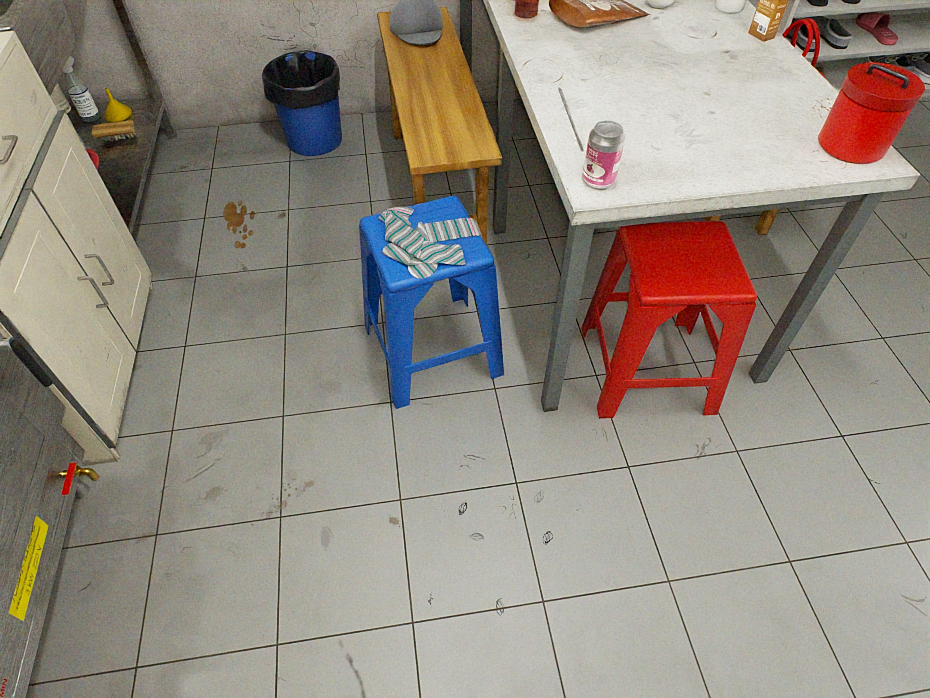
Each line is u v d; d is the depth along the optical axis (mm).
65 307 1491
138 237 2261
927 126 2668
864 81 1209
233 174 2487
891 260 2168
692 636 1422
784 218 2307
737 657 1394
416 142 1840
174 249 2221
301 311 2036
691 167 1282
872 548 1544
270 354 1928
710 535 1567
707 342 1948
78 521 1598
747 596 1475
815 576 1503
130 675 1378
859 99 1202
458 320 2009
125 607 1467
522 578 1504
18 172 1398
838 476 1665
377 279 1842
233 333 1980
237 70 2532
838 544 1551
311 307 2047
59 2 1797
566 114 1404
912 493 1634
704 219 2305
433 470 1682
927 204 2352
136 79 2499
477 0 2466
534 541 1560
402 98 1989
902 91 1186
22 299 1320
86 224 1645
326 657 1399
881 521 1587
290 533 1576
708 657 1394
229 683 1367
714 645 1410
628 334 1545
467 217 1634
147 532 1579
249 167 2515
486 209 2061
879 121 1208
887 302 2047
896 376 1864
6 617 1159
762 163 1289
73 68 2432
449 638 1422
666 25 1664
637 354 1589
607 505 1618
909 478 1660
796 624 1436
